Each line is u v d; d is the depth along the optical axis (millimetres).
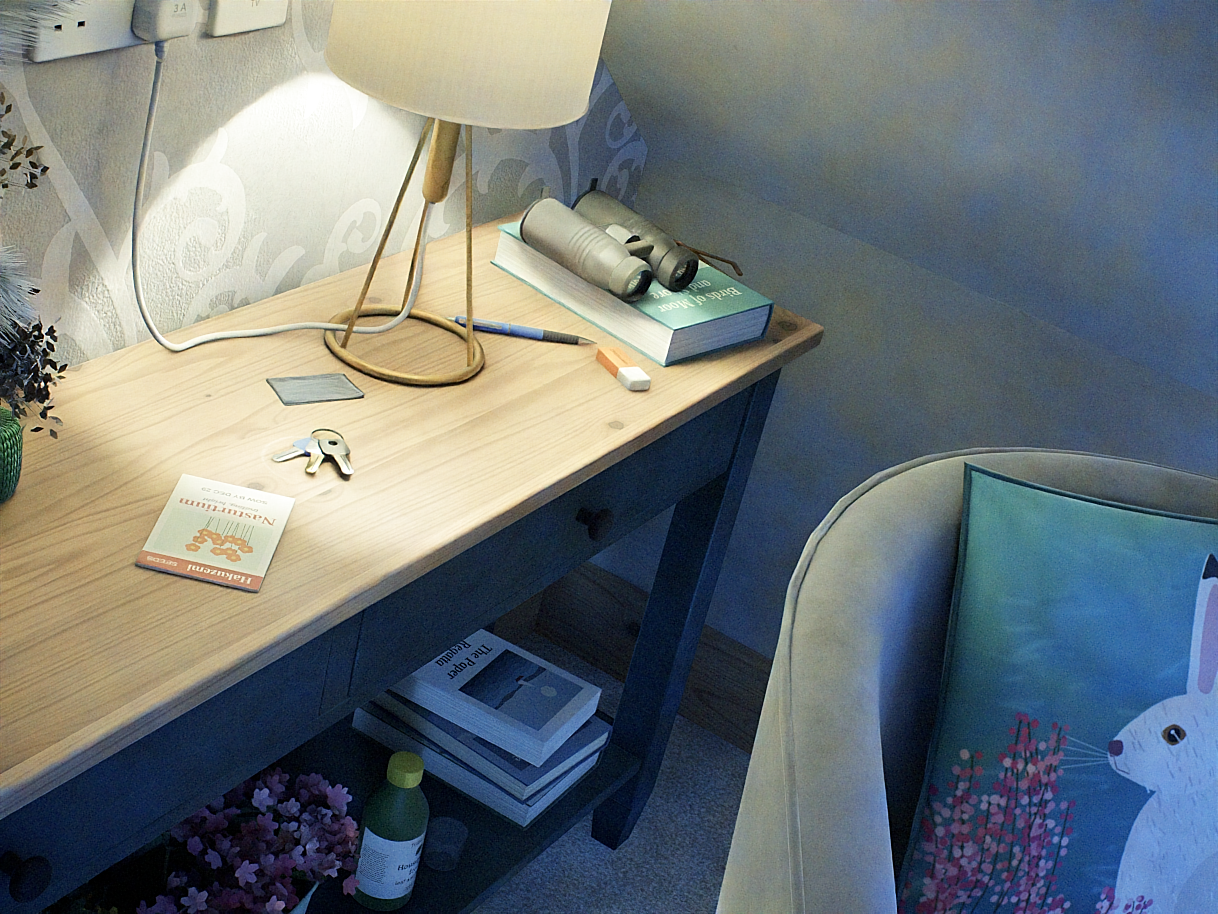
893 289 2057
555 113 1408
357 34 1375
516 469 1440
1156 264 1680
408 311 1562
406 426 1460
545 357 1630
